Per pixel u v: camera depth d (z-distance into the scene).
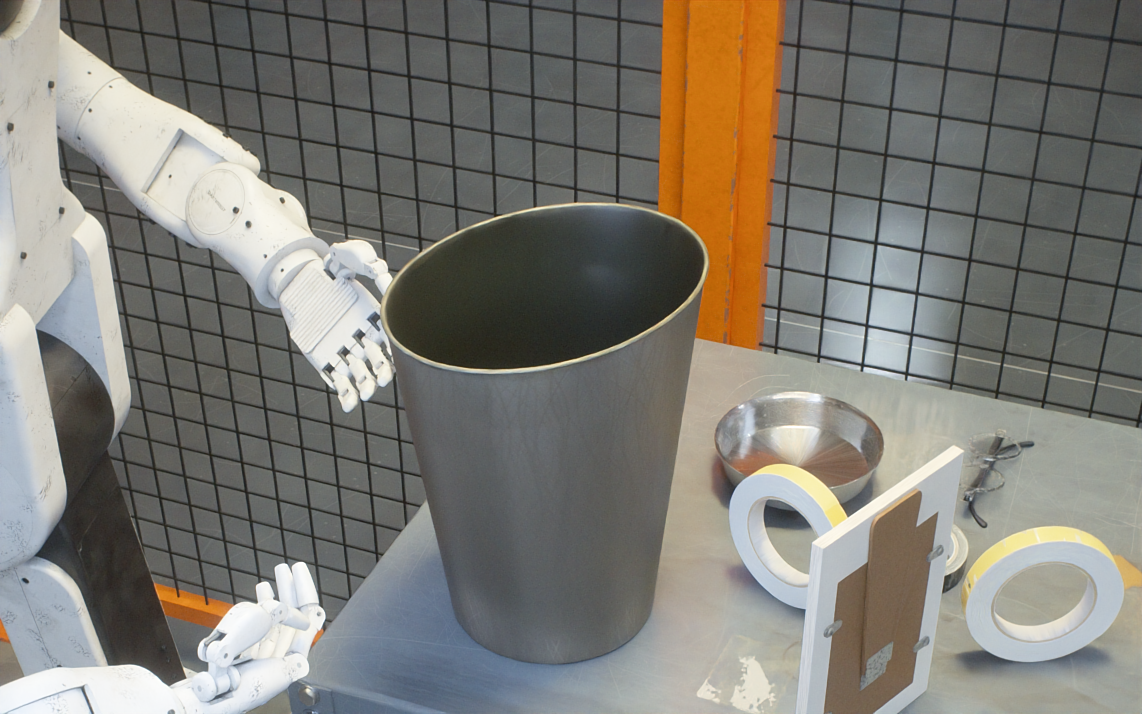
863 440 1.632
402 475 2.387
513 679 1.429
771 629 1.470
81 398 1.553
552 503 1.316
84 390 1.559
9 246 1.386
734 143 1.878
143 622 1.701
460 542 1.370
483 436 1.269
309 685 1.432
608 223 1.411
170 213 1.632
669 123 1.910
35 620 1.618
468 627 1.456
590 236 1.418
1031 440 1.667
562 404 1.254
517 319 1.444
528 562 1.357
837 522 1.412
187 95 2.155
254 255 1.580
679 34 1.846
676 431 1.375
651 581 1.450
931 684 1.416
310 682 1.435
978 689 1.411
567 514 1.327
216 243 1.596
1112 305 1.850
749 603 1.495
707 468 1.642
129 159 1.636
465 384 1.236
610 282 1.435
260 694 1.153
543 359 1.472
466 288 1.400
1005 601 1.492
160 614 1.735
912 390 1.734
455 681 1.429
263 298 1.612
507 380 1.230
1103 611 1.403
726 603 1.496
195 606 2.704
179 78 2.144
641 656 1.447
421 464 1.350
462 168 2.063
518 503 1.313
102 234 1.530
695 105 1.869
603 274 1.433
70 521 1.565
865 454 1.628
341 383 1.561
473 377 1.230
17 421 1.432
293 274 1.589
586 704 1.406
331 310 1.570
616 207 1.403
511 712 1.400
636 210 1.399
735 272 1.987
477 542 1.355
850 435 1.646
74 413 1.540
